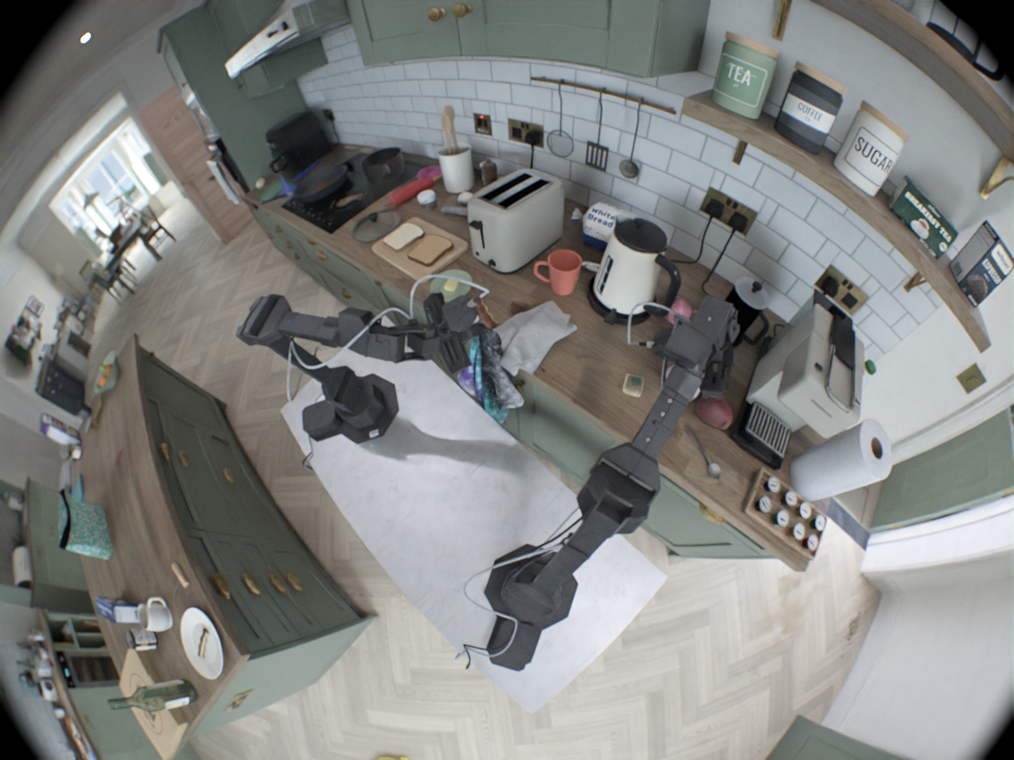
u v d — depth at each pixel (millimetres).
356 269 1138
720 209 664
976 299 164
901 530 930
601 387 712
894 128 145
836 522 1268
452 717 1076
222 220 2499
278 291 2223
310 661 886
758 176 533
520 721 1060
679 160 647
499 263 822
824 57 197
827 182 300
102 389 784
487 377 790
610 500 421
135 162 2820
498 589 691
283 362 1918
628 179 799
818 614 1073
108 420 788
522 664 578
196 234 3101
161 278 2789
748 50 236
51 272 1847
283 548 1155
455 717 1076
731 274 804
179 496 774
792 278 657
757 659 1048
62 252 1951
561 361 743
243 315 2164
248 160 1247
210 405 1563
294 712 1028
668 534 1120
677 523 965
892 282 412
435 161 1193
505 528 757
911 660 472
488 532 756
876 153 204
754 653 1067
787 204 527
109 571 516
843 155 267
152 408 924
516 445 840
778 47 252
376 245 937
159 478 678
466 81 781
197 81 641
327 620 969
